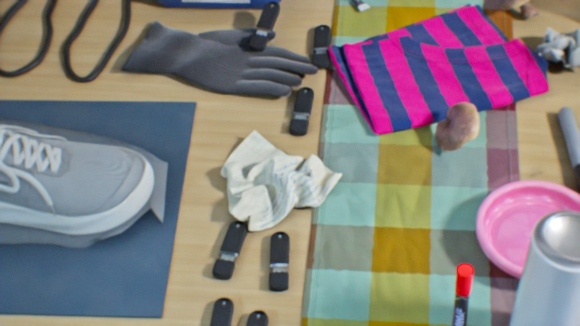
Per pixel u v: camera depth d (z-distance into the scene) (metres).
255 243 1.193
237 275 1.167
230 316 1.122
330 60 1.373
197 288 1.158
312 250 1.182
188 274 1.170
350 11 1.431
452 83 1.325
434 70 1.340
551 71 1.345
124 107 1.333
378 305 1.132
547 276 0.970
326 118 1.308
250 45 1.371
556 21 1.403
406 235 1.189
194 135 1.302
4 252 1.197
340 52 1.366
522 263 1.147
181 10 1.449
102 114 1.327
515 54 1.350
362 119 1.305
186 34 1.397
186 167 1.269
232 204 1.228
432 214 1.207
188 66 1.356
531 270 0.987
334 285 1.151
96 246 1.196
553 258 0.958
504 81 1.323
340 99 1.328
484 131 1.283
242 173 1.243
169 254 1.185
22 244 1.203
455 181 1.236
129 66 1.367
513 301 1.128
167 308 1.143
